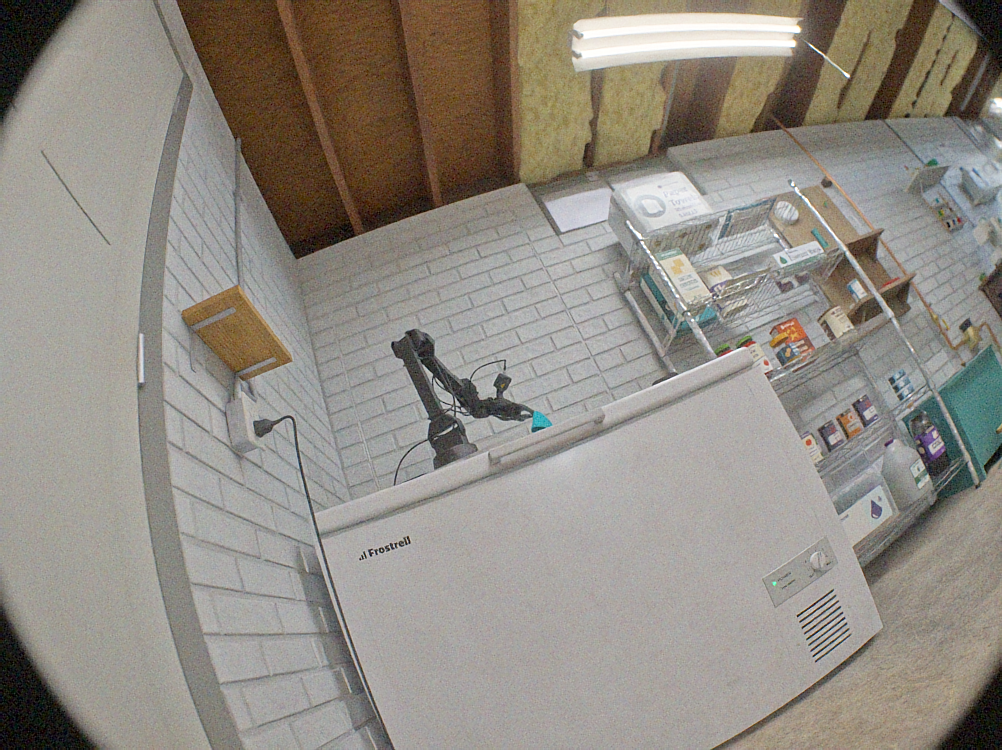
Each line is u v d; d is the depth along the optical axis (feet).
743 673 2.863
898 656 2.321
